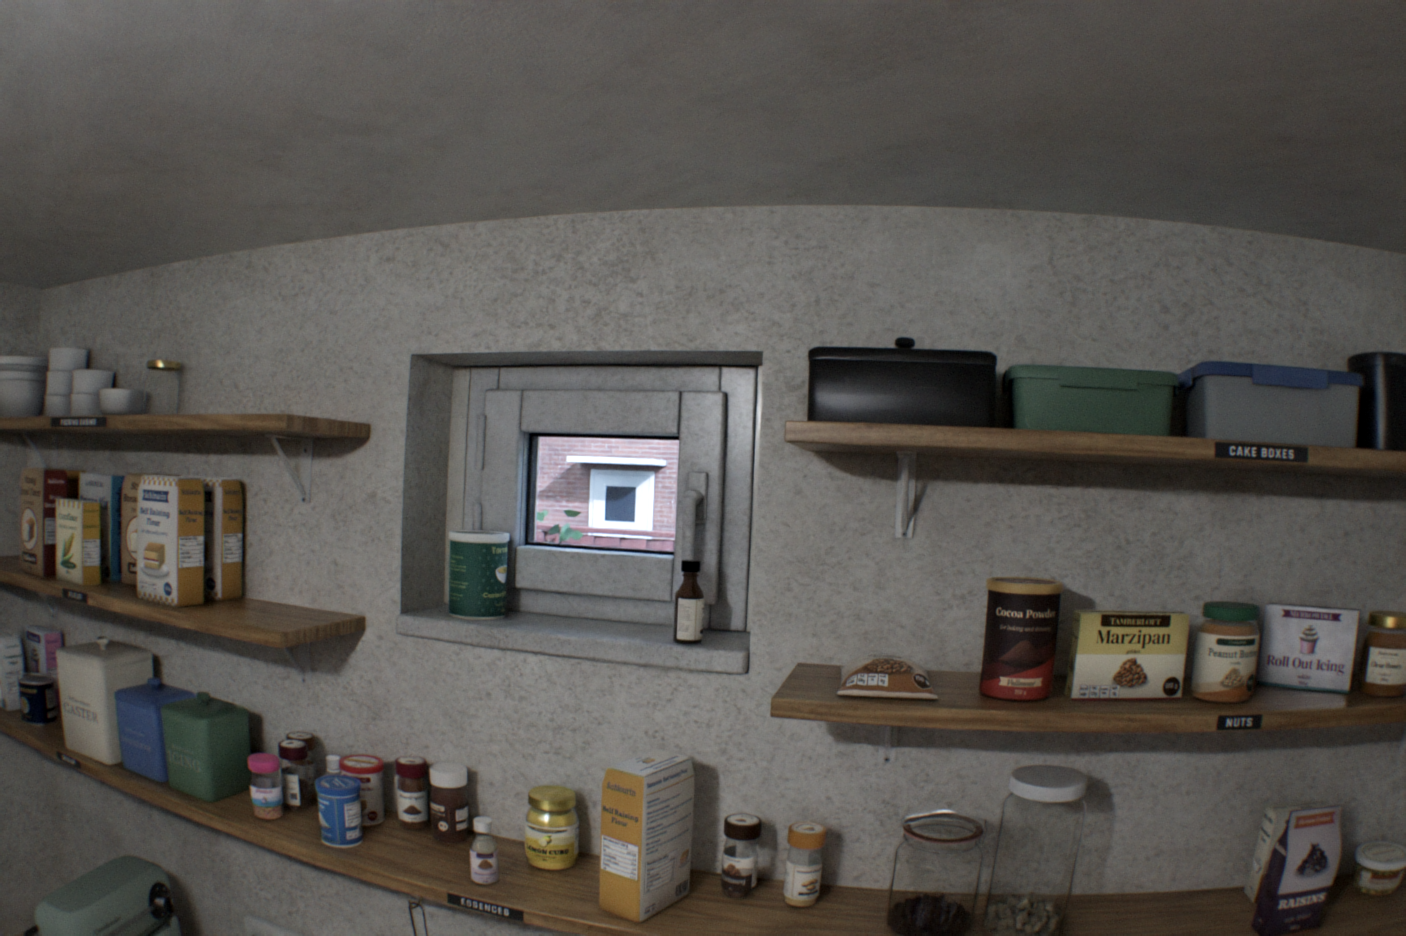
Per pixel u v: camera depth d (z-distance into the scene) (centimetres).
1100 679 85.7
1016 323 102.0
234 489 126.2
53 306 147.1
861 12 58.8
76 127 72.1
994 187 94.8
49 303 147.6
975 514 103.1
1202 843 93.9
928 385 90.3
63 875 148.1
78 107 67.3
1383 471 74.0
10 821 135.8
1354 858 87.0
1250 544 93.8
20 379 132.0
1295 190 77.1
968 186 95.6
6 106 62.7
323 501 126.1
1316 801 87.6
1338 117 57.7
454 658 120.1
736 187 103.3
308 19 58.7
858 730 106.1
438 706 120.7
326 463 126.1
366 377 124.4
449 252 121.3
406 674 122.1
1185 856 94.4
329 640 125.7
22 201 92.3
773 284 109.6
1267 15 46.1
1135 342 98.1
